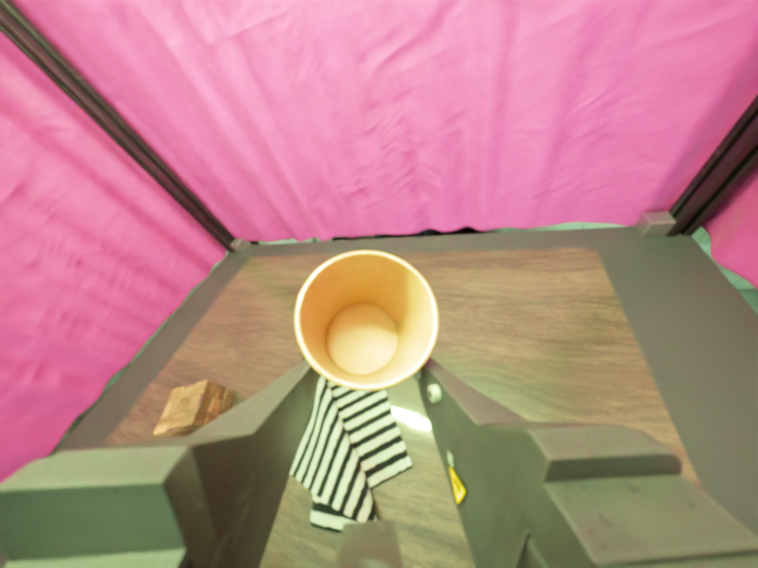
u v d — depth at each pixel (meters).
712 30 0.304
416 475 0.336
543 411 0.346
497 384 0.384
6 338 0.471
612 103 0.386
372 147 0.515
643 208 0.481
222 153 0.623
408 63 0.406
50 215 0.517
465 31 0.363
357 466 0.348
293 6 0.375
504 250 0.558
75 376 0.559
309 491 0.356
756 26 0.290
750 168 0.364
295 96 0.474
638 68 0.351
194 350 0.604
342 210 0.673
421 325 0.117
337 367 0.134
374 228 0.710
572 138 0.430
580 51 0.342
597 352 0.377
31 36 0.462
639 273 0.442
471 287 0.515
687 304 0.389
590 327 0.403
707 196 0.406
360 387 0.088
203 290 0.768
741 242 0.384
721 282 0.397
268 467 0.070
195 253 0.795
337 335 0.148
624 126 0.405
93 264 0.575
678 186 0.454
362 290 0.144
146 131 0.617
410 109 0.459
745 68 0.320
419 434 0.367
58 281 0.527
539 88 0.386
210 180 0.699
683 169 0.428
